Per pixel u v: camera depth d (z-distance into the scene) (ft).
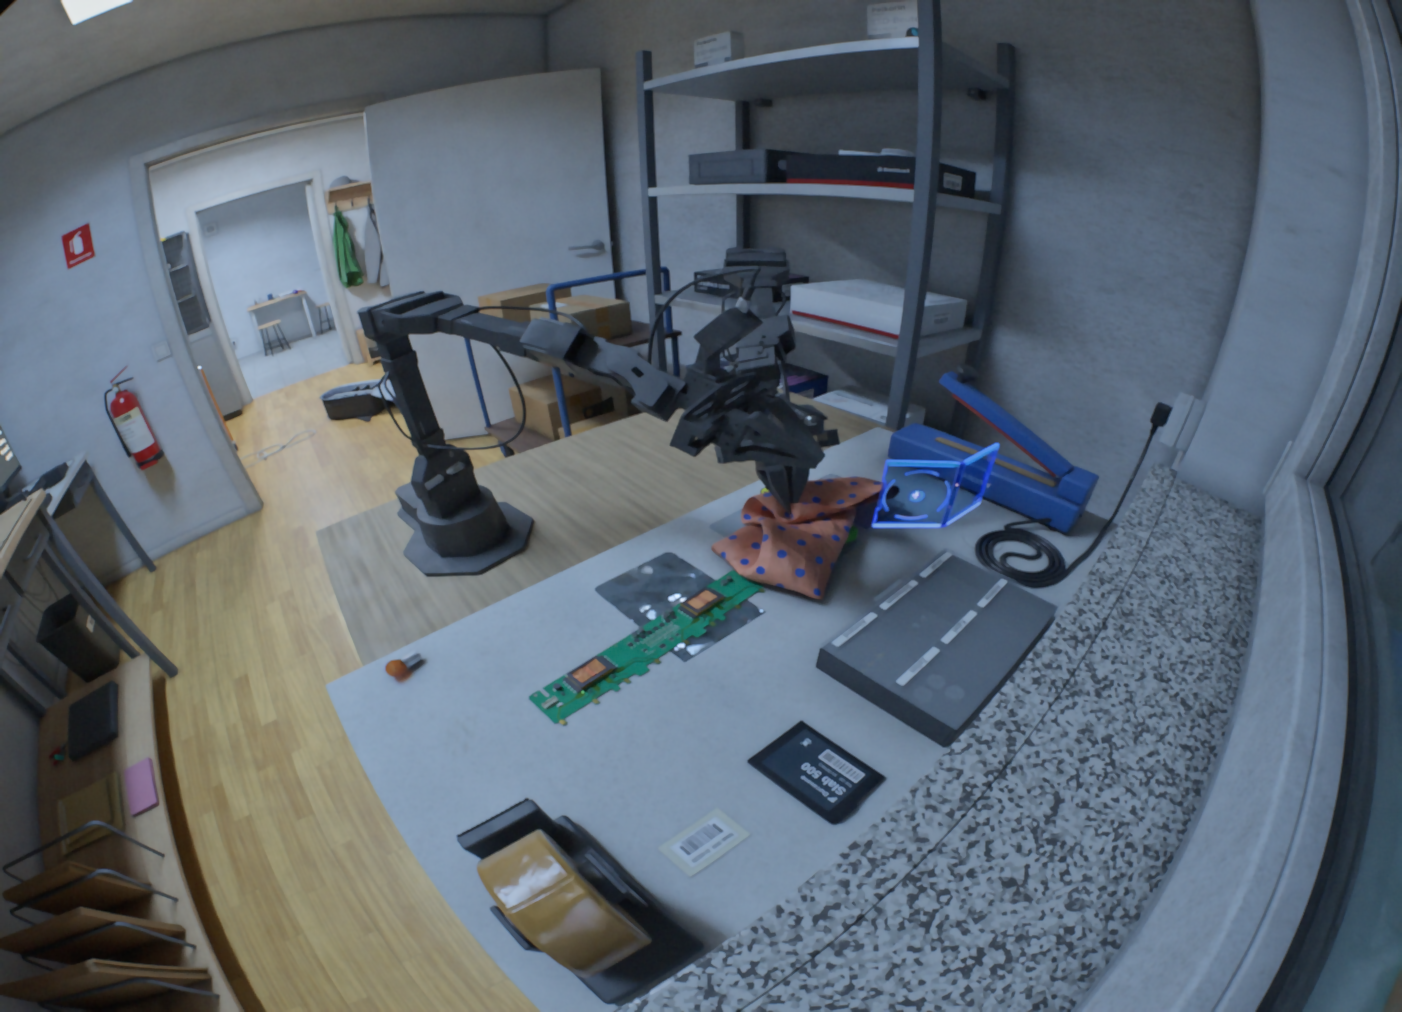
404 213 6.195
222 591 5.605
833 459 3.042
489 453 8.491
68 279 3.260
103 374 4.408
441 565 2.577
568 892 0.778
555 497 3.134
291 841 3.061
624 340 5.795
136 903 1.748
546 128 5.766
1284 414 1.482
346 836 3.217
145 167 3.209
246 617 5.239
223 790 3.308
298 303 18.146
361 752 1.476
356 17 3.539
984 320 4.260
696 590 2.166
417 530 2.831
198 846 2.742
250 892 2.542
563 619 2.032
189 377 5.480
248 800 3.291
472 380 8.320
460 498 2.602
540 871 0.813
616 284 8.026
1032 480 2.491
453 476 2.519
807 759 1.501
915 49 2.213
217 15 1.792
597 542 2.772
